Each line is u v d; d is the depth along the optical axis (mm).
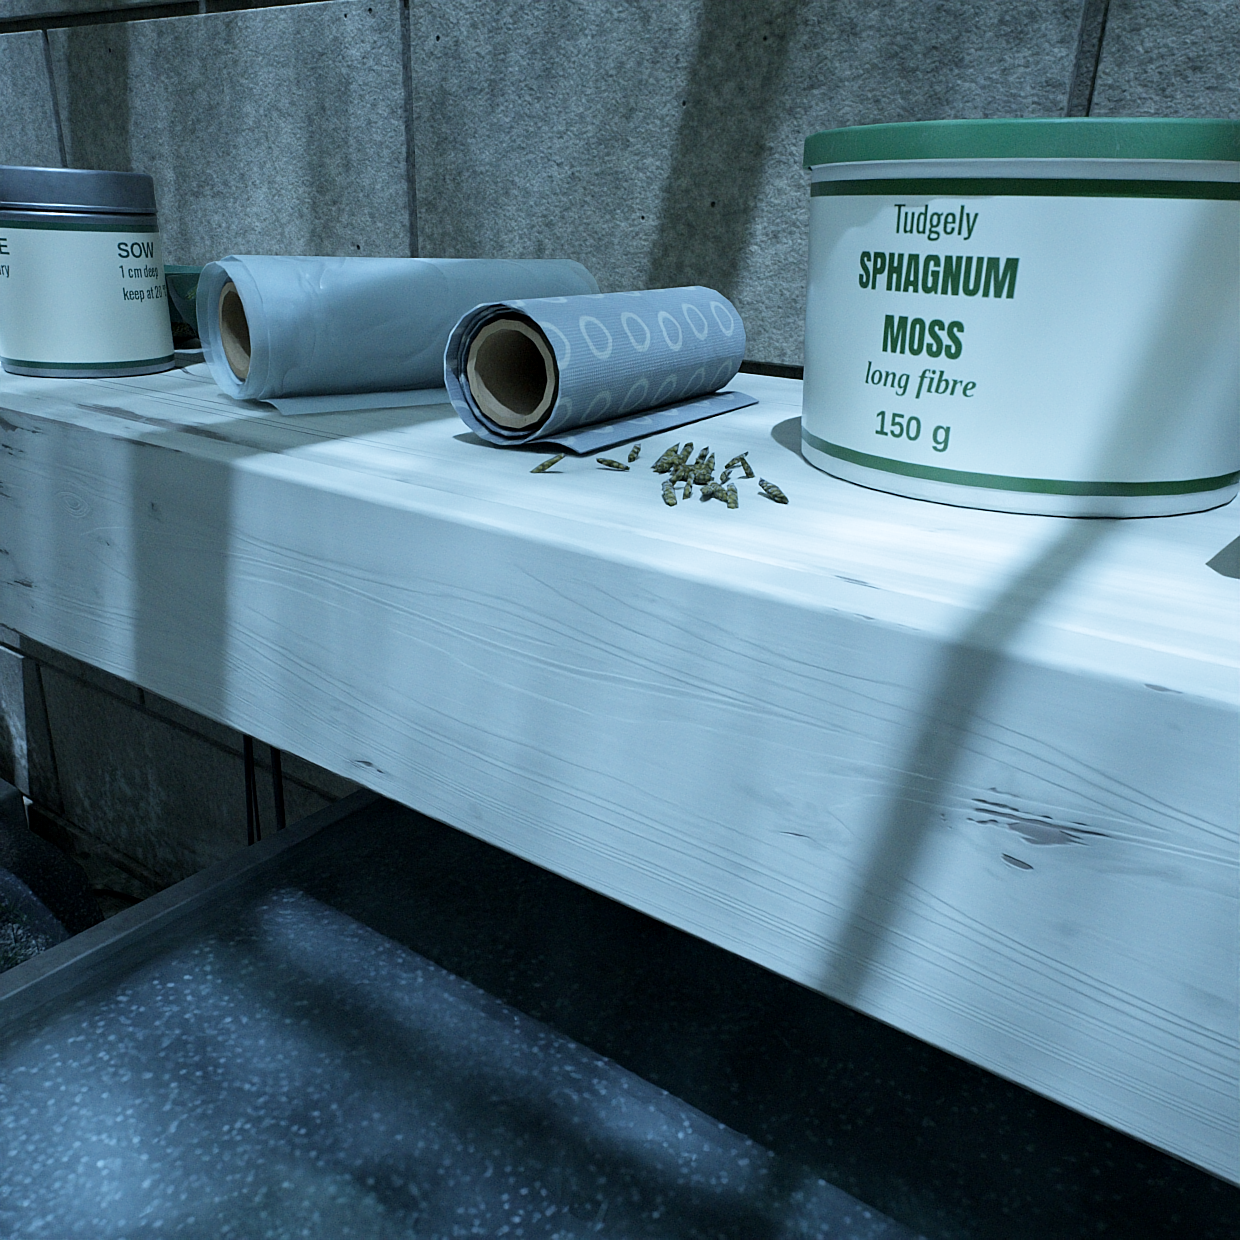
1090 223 268
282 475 322
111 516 384
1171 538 282
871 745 229
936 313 292
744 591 238
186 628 375
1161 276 272
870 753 230
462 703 302
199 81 766
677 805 266
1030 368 285
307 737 351
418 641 306
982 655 210
